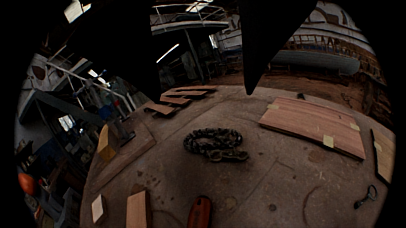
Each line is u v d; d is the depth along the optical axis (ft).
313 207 0.265
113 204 0.566
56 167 2.213
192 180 0.586
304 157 0.449
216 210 0.425
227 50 30.118
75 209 2.437
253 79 0.181
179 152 0.800
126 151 0.964
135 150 0.914
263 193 0.414
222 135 0.801
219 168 0.597
